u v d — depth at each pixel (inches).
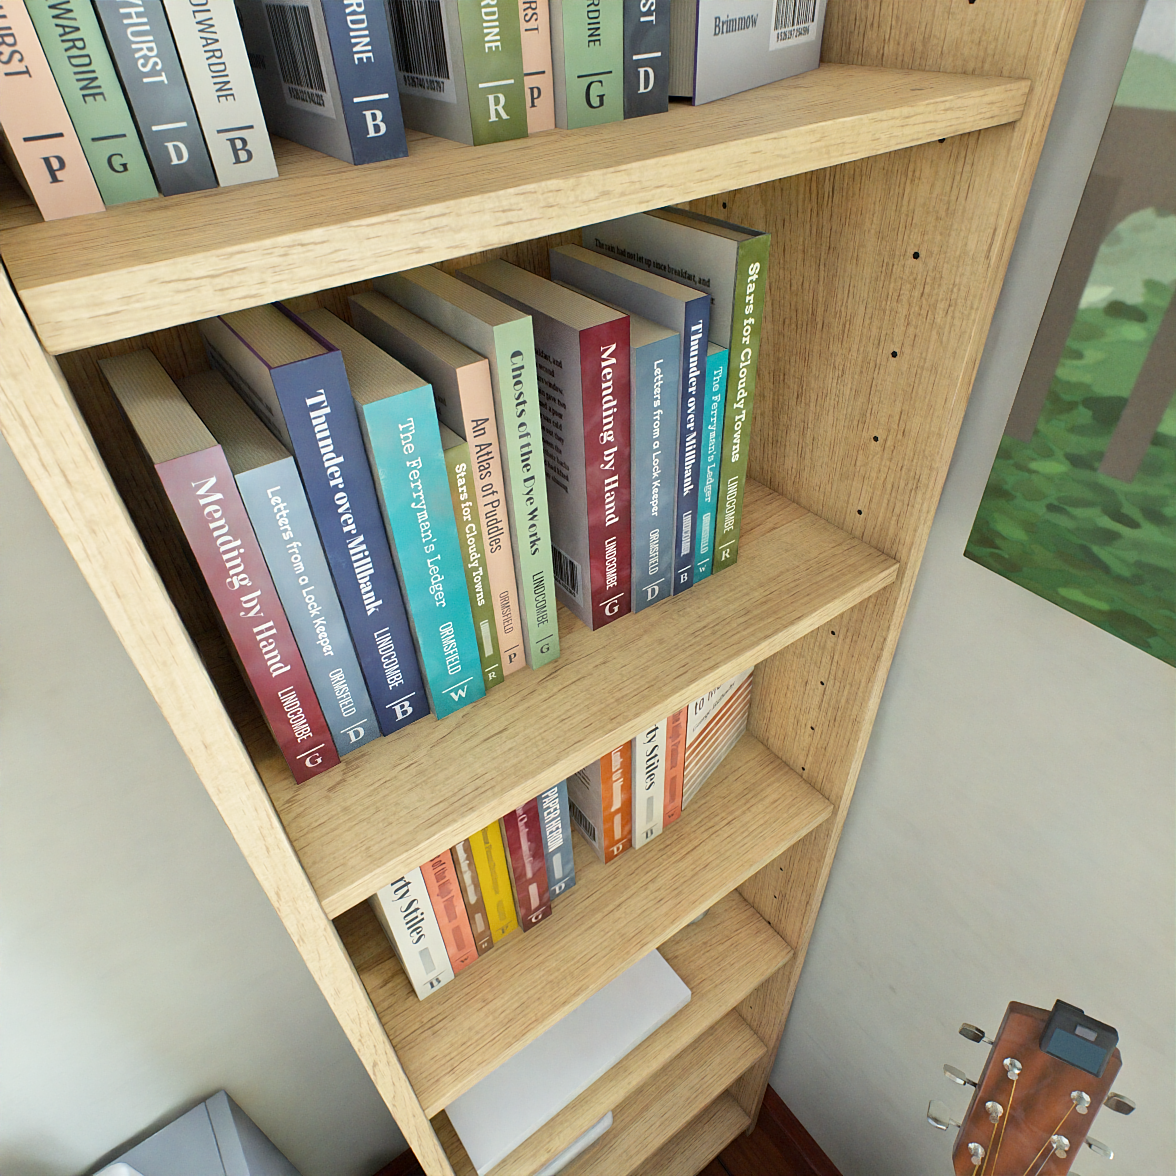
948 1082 35.80
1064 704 22.95
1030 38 15.44
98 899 26.95
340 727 18.21
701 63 14.62
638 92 14.09
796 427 24.78
